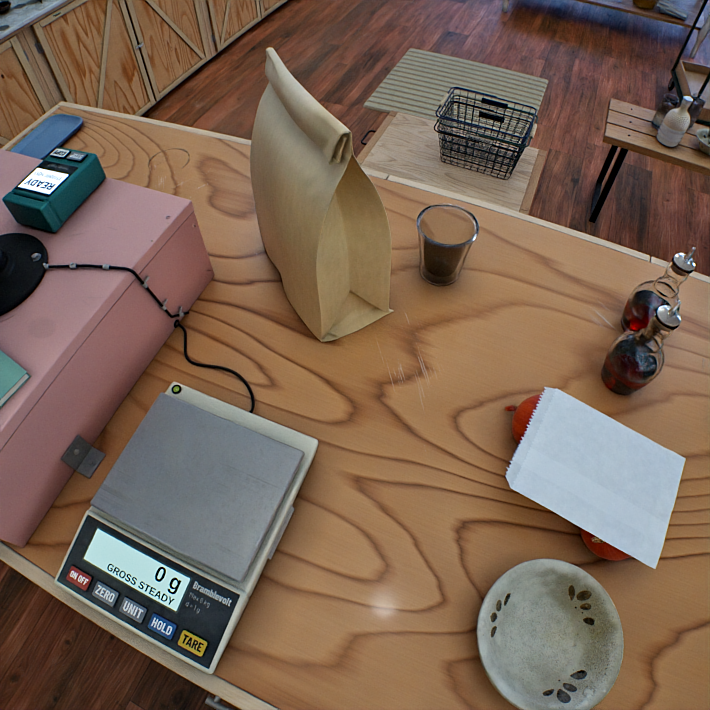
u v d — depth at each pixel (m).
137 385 0.667
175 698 1.260
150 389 0.664
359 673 0.482
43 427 0.525
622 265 0.783
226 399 0.656
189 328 0.718
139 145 0.969
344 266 0.627
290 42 3.263
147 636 0.475
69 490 0.586
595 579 0.527
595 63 3.152
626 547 0.479
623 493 0.508
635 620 0.501
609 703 0.458
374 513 0.575
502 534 0.559
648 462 0.528
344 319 0.711
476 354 0.691
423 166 2.303
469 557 0.546
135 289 0.604
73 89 2.225
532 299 0.744
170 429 0.567
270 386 0.666
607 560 0.538
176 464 0.544
